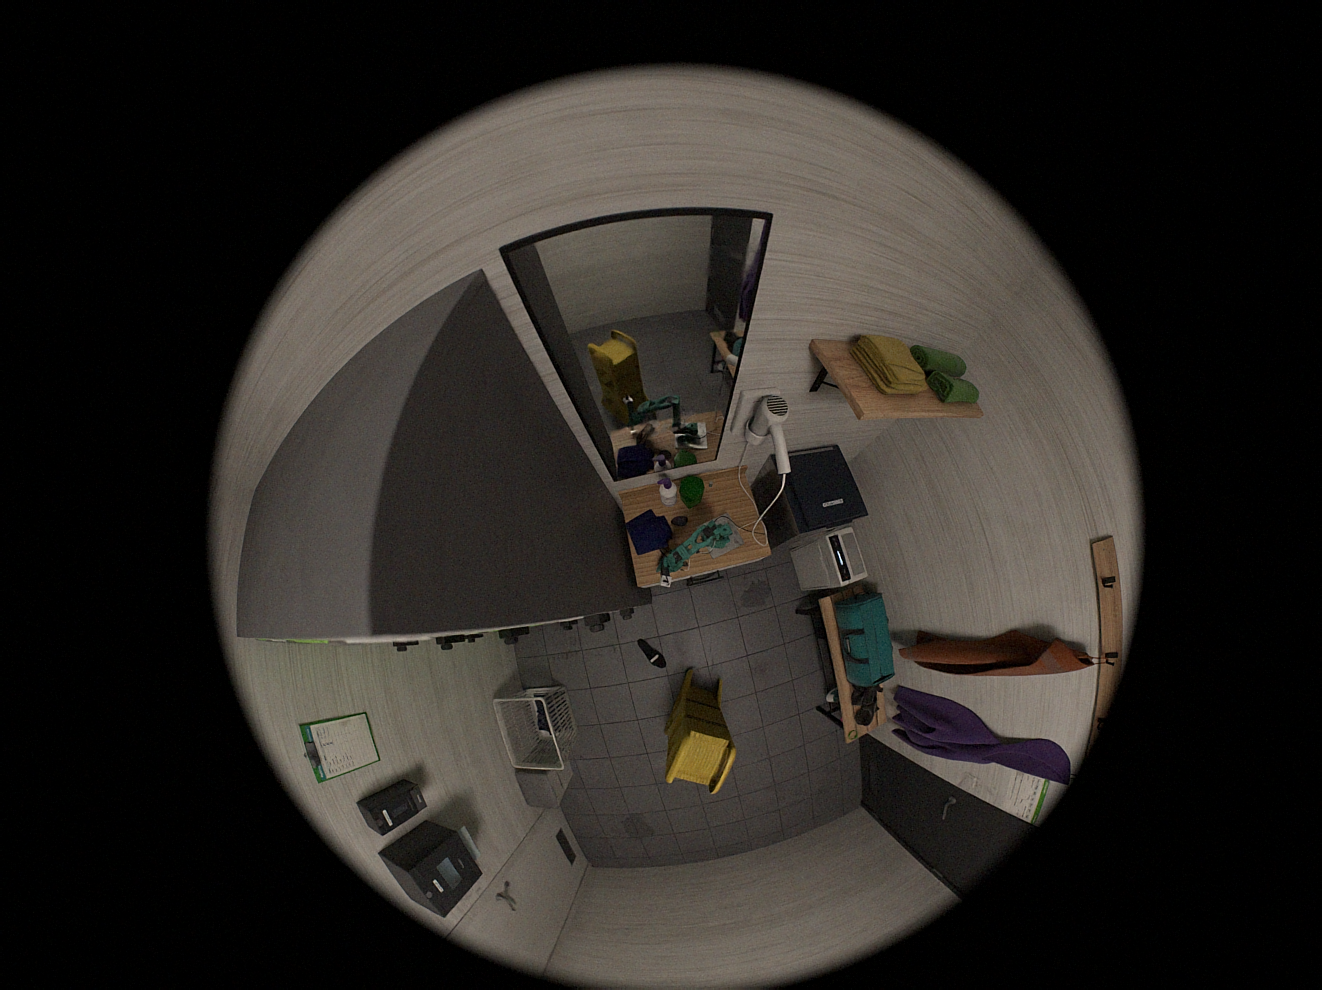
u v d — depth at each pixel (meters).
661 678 1.697
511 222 0.169
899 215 0.158
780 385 0.659
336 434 0.136
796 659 1.706
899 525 1.062
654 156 0.126
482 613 0.204
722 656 1.732
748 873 0.965
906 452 0.919
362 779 0.281
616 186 0.164
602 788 1.439
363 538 0.102
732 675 1.693
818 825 1.248
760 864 1.032
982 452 0.541
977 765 0.429
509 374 0.326
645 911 0.677
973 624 0.647
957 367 0.437
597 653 1.747
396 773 0.446
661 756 1.528
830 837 1.073
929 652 0.802
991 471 0.521
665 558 0.953
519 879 0.558
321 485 0.119
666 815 1.367
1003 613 0.503
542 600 0.330
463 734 0.943
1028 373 0.265
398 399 0.135
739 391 0.662
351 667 0.491
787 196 0.184
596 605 0.562
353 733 0.360
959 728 0.577
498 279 0.245
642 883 0.979
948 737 0.596
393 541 0.122
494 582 0.236
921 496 0.890
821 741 1.508
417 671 0.839
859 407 0.437
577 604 0.454
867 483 1.239
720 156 0.129
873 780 1.205
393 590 0.114
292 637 0.077
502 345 0.302
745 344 0.504
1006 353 0.312
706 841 1.271
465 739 0.938
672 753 0.993
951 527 0.751
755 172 0.150
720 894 0.800
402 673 0.745
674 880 1.002
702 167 0.147
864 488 1.273
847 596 1.400
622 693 1.667
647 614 1.822
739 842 1.253
